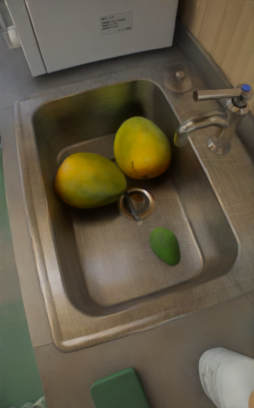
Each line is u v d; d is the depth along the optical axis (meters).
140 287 0.540
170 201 0.615
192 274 0.547
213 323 0.363
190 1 0.524
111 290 0.539
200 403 0.320
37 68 0.538
